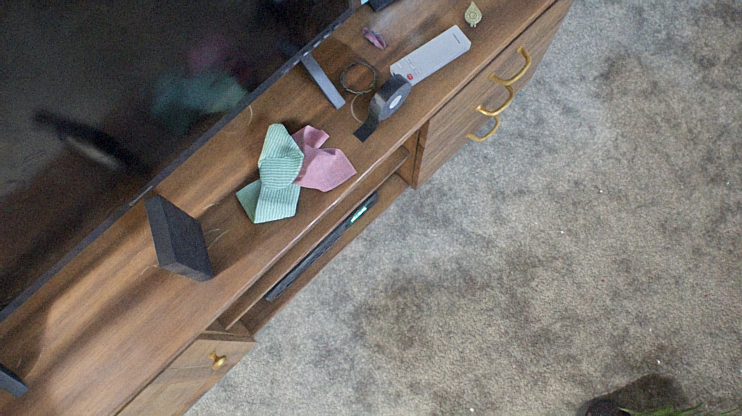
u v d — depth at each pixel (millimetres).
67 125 687
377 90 1060
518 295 1554
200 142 955
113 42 644
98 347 955
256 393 1504
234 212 1008
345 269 1580
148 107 779
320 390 1503
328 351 1527
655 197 1614
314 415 1487
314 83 1038
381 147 1033
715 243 1580
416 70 1043
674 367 1502
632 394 1487
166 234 808
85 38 609
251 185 1015
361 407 1491
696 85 1695
